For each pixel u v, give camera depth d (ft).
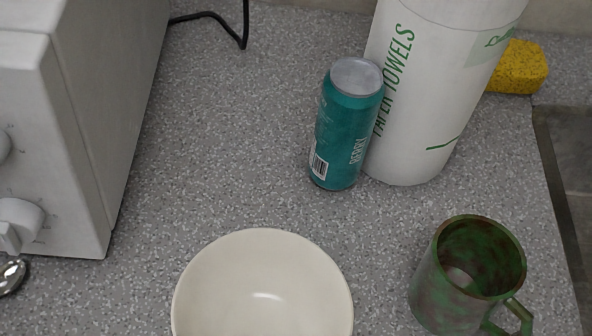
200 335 1.697
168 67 2.406
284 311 1.825
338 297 1.714
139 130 2.124
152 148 2.163
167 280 1.870
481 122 2.394
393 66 1.759
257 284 1.842
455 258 1.934
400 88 1.791
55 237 1.728
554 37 2.750
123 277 1.862
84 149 1.525
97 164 1.642
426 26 1.591
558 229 2.124
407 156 2.014
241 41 2.372
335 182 2.048
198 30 2.550
